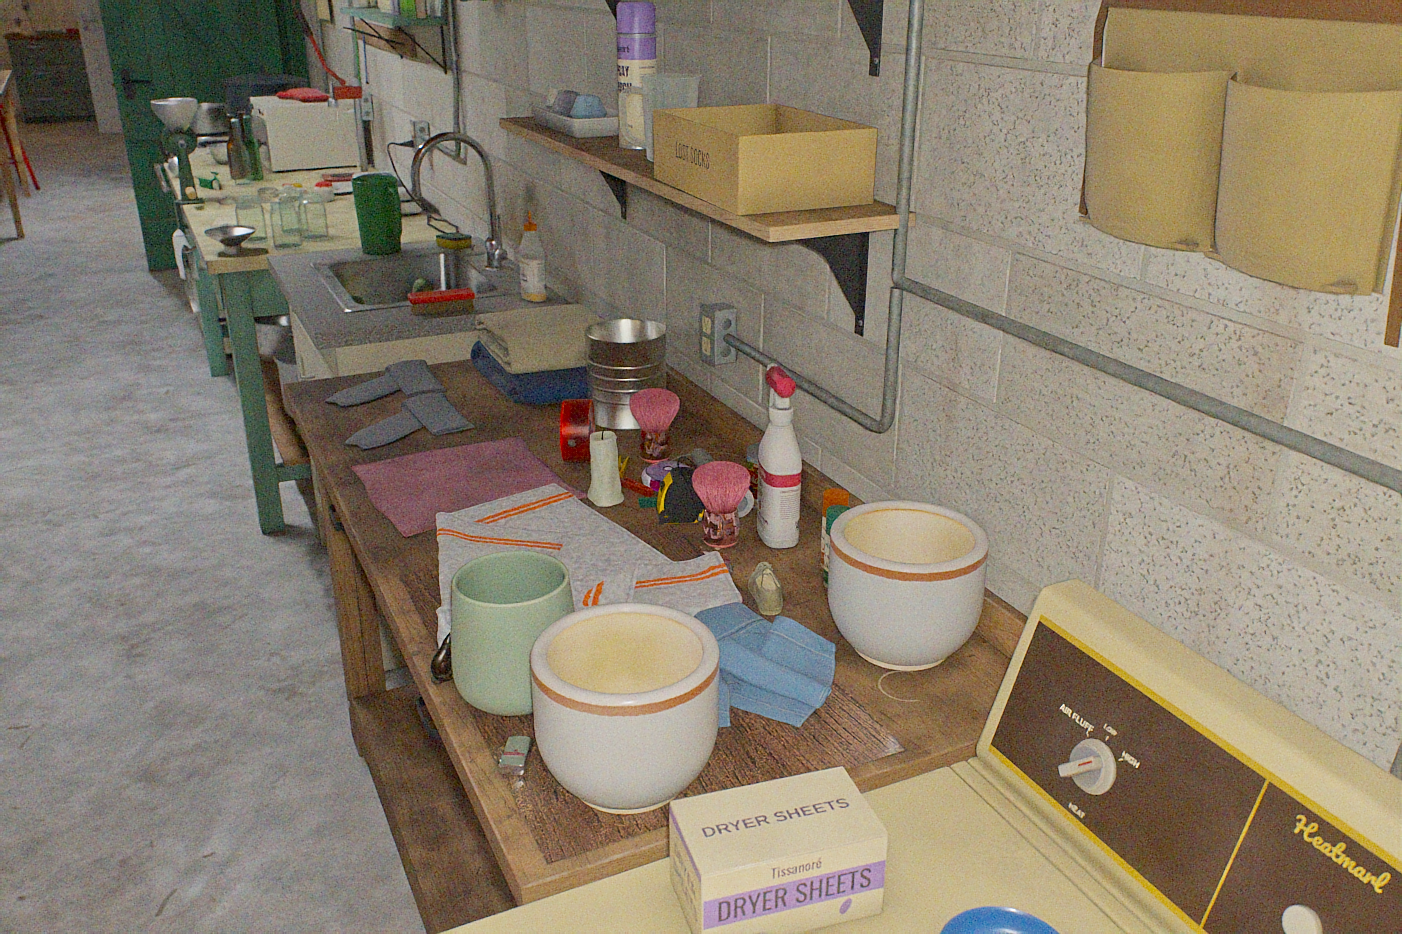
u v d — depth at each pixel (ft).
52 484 13.438
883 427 5.524
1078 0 4.144
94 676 9.913
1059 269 4.442
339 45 16.682
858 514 5.047
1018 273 4.650
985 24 4.586
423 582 5.559
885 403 5.467
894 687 4.790
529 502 6.311
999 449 4.941
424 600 5.405
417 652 5.016
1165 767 3.424
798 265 6.178
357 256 10.924
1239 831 3.208
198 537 12.243
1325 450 3.442
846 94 5.522
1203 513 4.025
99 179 30.930
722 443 7.160
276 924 7.407
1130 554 4.353
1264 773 3.167
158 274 22.059
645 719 3.787
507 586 4.759
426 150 9.881
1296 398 3.626
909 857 3.635
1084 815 3.645
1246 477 3.831
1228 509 3.917
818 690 4.620
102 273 22.092
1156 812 3.432
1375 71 3.151
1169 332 4.017
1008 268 4.705
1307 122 3.165
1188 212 3.715
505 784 4.226
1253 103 3.280
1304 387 3.584
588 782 3.897
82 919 7.454
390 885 7.709
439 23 11.265
